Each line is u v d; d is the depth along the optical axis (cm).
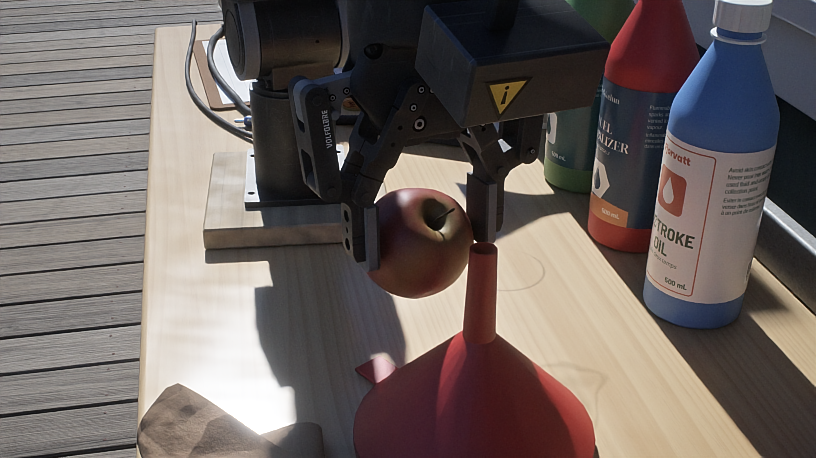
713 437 52.1
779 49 80.3
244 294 64.5
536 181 80.2
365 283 65.8
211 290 64.9
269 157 71.2
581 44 38.7
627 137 65.4
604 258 69.0
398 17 43.4
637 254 69.6
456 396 47.2
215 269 67.3
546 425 47.9
